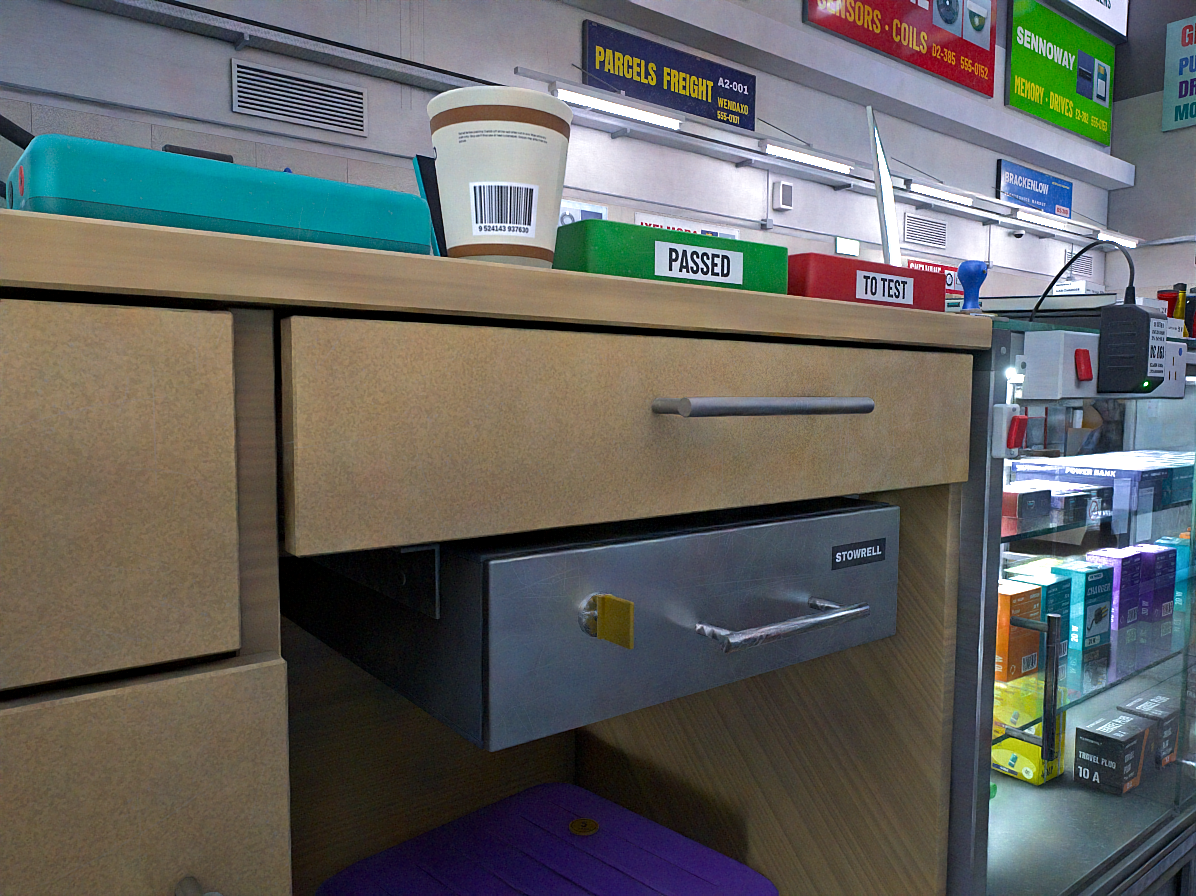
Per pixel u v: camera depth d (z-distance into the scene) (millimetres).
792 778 813
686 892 671
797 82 8476
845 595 572
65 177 312
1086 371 678
